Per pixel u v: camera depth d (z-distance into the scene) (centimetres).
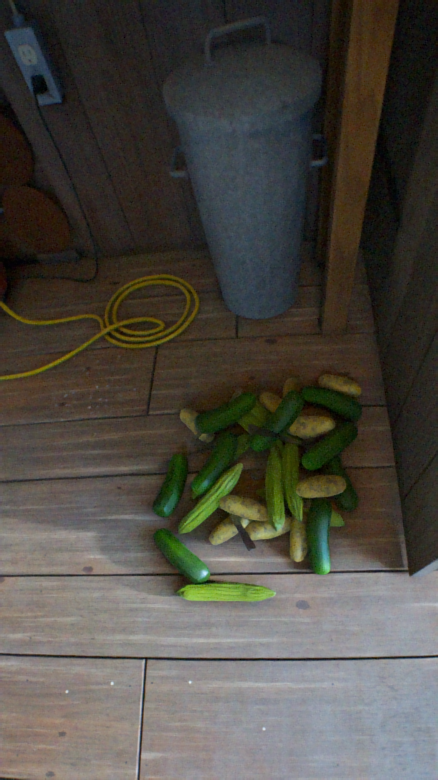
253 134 54.9
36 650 70.6
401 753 61.5
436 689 64.3
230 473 70.4
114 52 64.4
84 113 73.0
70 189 87.0
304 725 63.9
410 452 67.0
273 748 63.0
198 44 63.8
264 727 64.2
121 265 103.3
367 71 44.9
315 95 54.5
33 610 73.1
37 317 99.0
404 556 72.0
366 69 44.7
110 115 73.6
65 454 84.0
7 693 68.3
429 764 60.7
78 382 90.4
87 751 64.5
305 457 71.1
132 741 64.6
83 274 103.3
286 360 88.2
